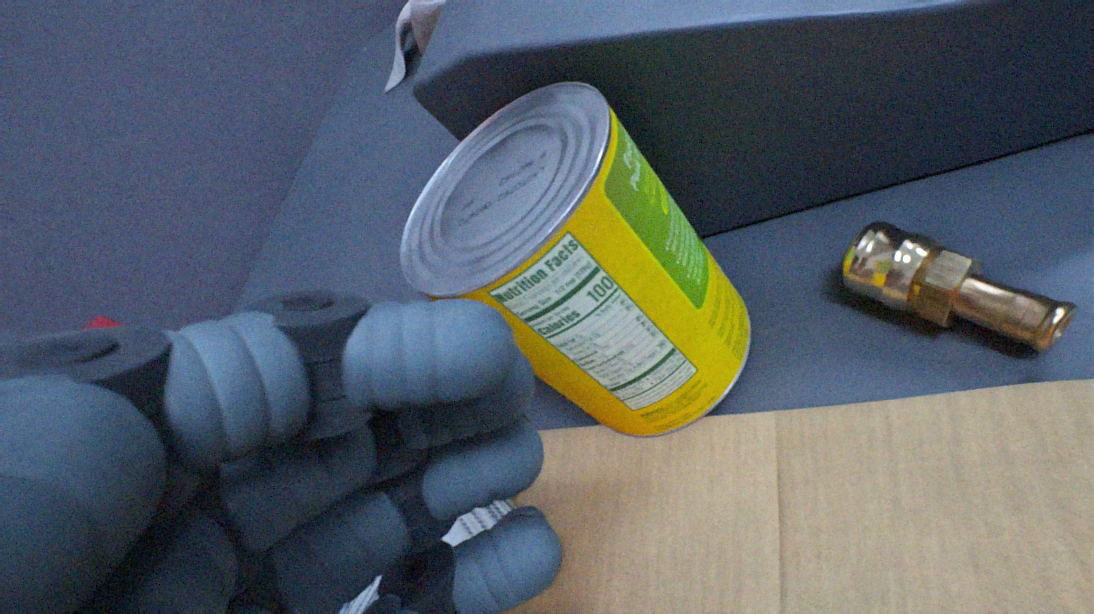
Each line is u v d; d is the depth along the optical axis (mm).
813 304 199
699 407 195
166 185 615
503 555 92
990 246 171
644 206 152
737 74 170
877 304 185
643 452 207
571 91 164
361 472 73
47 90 548
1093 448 133
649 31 163
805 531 163
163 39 637
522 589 91
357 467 72
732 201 219
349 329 56
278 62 760
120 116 587
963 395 154
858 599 147
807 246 211
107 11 601
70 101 558
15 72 538
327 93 820
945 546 140
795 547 163
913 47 152
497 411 78
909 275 161
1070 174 167
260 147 719
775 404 190
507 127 178
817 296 199
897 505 152
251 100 718
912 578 141
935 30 147
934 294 157
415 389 59
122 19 609
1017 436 142
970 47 150
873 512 155
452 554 93
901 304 167
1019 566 131
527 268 137
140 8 625
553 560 94
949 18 144
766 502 174
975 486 142
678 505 190
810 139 188
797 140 189
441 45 193
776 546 166
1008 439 143
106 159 569
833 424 173
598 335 159
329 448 69
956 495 144
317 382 56
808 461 172
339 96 686
